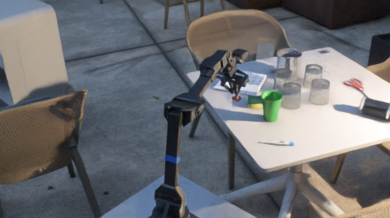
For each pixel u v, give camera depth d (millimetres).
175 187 1463
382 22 4808
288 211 2124
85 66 4107
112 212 1654
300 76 2135
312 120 1805
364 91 1976
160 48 4408
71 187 2667
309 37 4518
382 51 3395
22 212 2497
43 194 2621
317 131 1737
